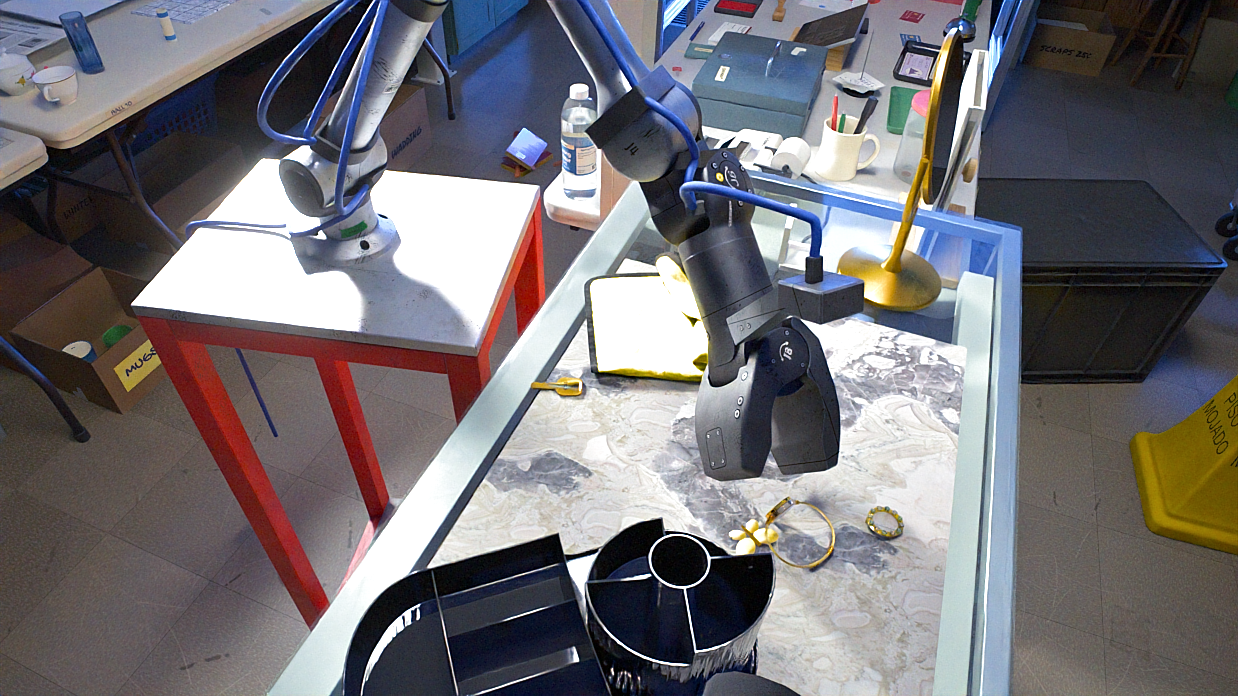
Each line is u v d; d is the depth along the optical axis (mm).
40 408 1981
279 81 567
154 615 1583
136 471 1845
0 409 1975
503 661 534
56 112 1611
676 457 690
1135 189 2087
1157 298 1926
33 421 1949
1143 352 2067
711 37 1930
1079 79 3593
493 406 766
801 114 1522
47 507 1764
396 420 1983
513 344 2195
